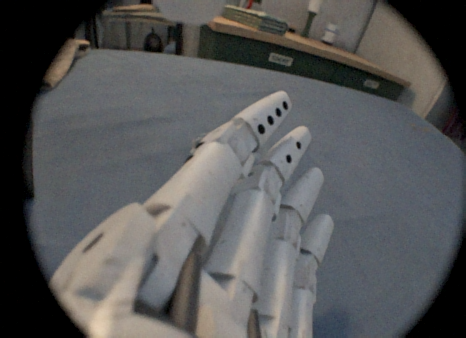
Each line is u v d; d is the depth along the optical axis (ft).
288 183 0.548
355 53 3.458
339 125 0.973
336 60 1.950
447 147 1.346
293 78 1.477
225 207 0.437
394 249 0.457
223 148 0.165
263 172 0.224
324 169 0.643
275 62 1.862
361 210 0.536
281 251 0.210
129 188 0.413
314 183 0.291
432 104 2.307
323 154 0.714
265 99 0.238
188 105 0.752
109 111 0.608
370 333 0.300
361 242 0.451
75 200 0.358
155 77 0.895
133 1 2.143
